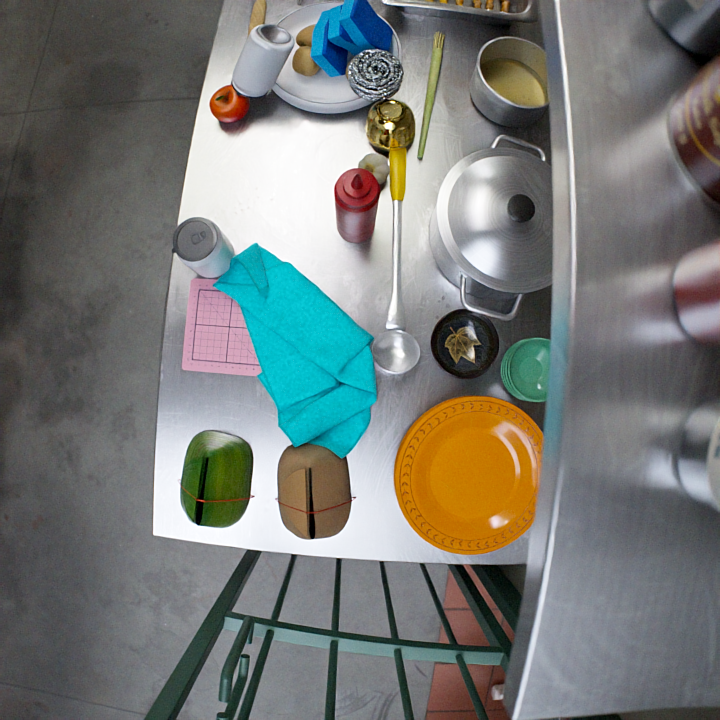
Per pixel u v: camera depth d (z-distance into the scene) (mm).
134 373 1631
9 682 1587
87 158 1653
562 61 305
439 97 812
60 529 1611
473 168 690
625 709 290
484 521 759
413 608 1613
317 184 805
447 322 775
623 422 297
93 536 1612
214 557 1614
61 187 1649
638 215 301
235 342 794
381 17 778
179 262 800
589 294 299
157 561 1611
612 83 304
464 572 1170
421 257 803
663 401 297
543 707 290
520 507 752
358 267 801
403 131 756
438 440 761
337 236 803
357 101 773
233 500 739
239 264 786
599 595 293
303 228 803
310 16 797
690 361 298
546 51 331
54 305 1636
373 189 635
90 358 1631
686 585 293
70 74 1665
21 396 1625
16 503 1612
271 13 816
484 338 779
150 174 1652
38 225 1644
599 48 305
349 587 1614
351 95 801
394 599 1614
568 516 294
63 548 1609
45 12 1674
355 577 1615
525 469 759
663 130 303
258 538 787
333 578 1615
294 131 808
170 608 1606
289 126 808
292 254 801
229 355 793
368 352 774
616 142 302
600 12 306
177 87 1664
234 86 747
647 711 457
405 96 811
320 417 762
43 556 1607
